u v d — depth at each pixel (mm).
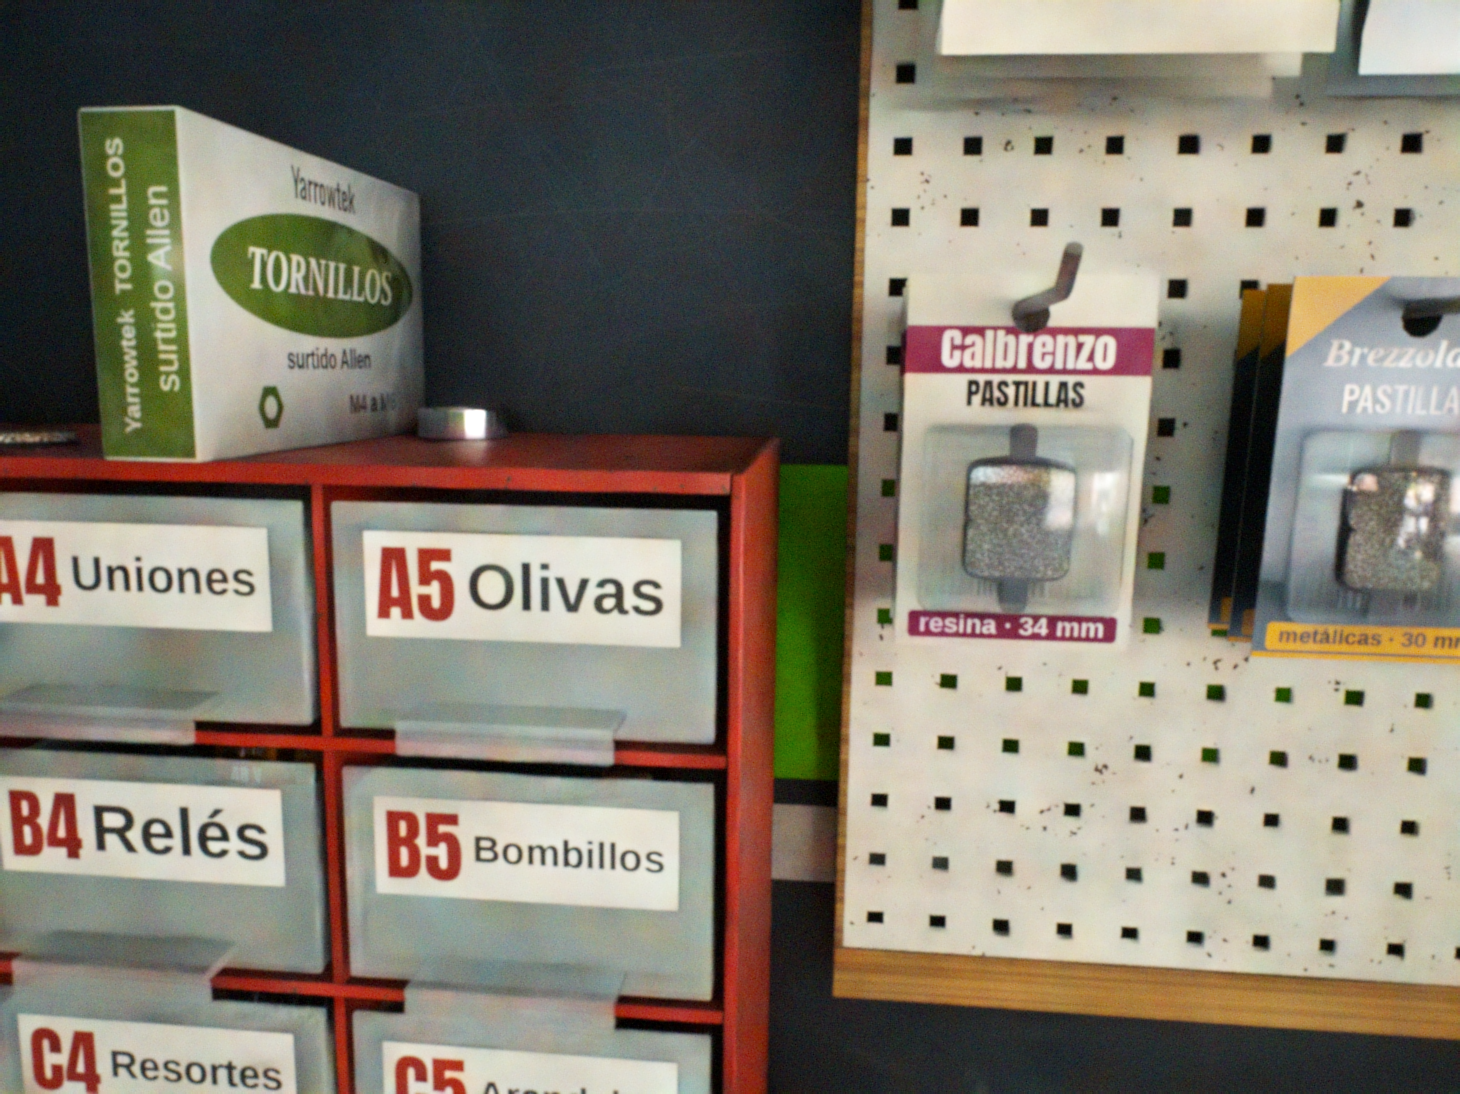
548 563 319
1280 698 465
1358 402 351
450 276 474
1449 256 411
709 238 460
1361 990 455
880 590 451
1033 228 424
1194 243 419
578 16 452
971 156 423
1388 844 446
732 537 314
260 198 347
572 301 470
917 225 428
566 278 469
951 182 425
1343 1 371
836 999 506
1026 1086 503
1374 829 446
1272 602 368
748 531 327
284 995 457
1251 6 328
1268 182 413
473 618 324
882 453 443
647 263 465
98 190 313
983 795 460
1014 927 468
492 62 459
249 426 345
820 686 484
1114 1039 495
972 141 444
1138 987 464
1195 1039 491
